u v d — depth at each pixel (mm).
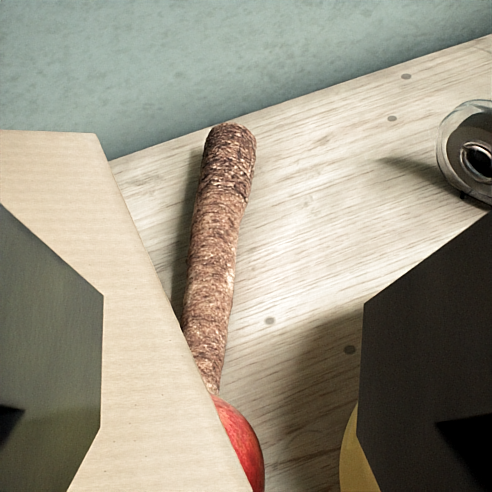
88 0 641
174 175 703
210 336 557
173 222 668
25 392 52
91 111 701
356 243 632
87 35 658
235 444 445
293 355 574
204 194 635
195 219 625
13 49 644
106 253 431
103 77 686
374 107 730
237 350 582
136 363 382
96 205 458
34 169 466
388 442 61
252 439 459
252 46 715
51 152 482
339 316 590
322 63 750
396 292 61
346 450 469
